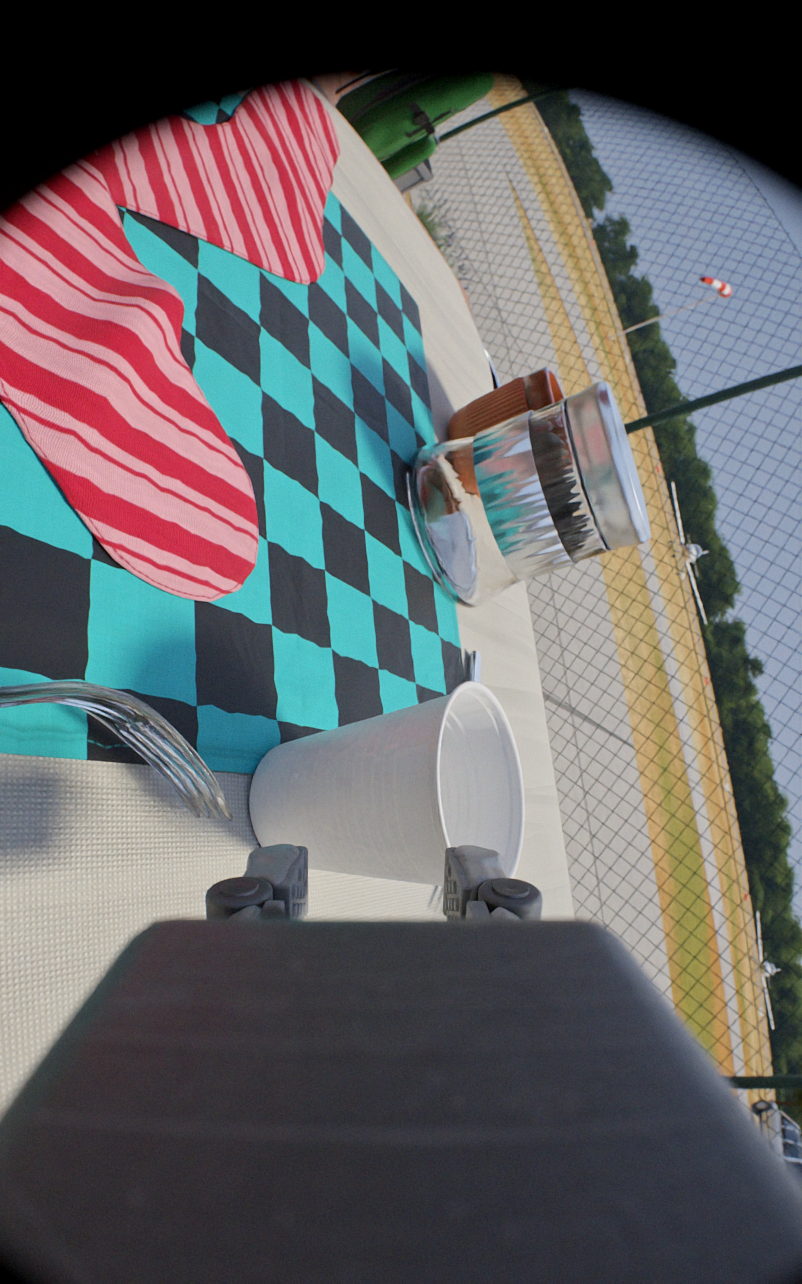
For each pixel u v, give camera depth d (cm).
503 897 11.3
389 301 41.5
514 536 35.5
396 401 39.0
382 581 32.5
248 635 22.3
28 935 13.5
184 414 20.9
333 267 34.4
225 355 23.8
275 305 27.9
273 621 23.8
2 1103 12.0
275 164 28.9
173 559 19.4
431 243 53.5
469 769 22.2
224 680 20.8
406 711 18.6
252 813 20.5
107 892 15.6
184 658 19.4
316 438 29.1
